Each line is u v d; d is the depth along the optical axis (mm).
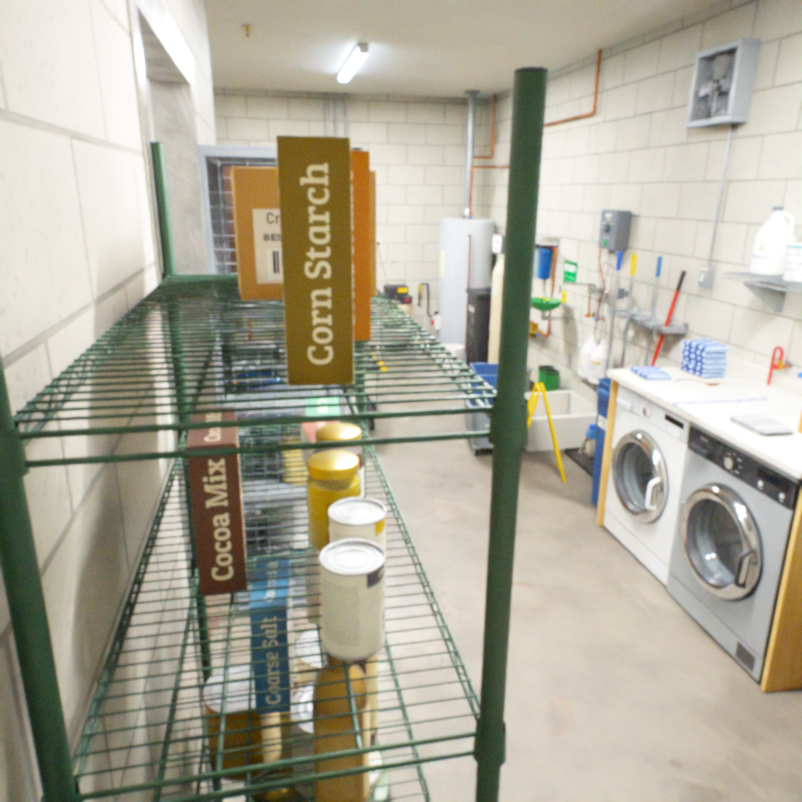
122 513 954
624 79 4357
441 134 7018
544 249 5459
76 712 711
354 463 947
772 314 3180
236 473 828
